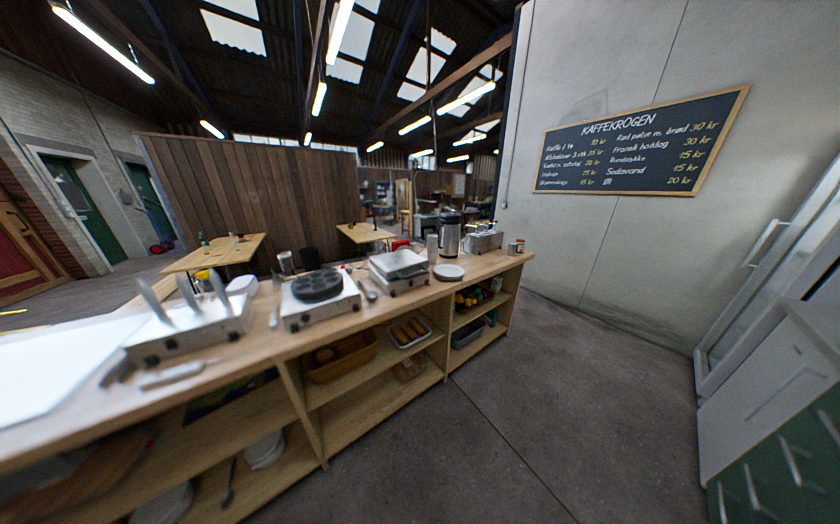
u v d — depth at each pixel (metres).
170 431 0.670
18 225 2.386
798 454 0.520
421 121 4.891
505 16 4.822
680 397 1.213
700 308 1.422
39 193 2.459
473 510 0.782
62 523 0.468
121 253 3.681
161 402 0.414
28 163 2.390
